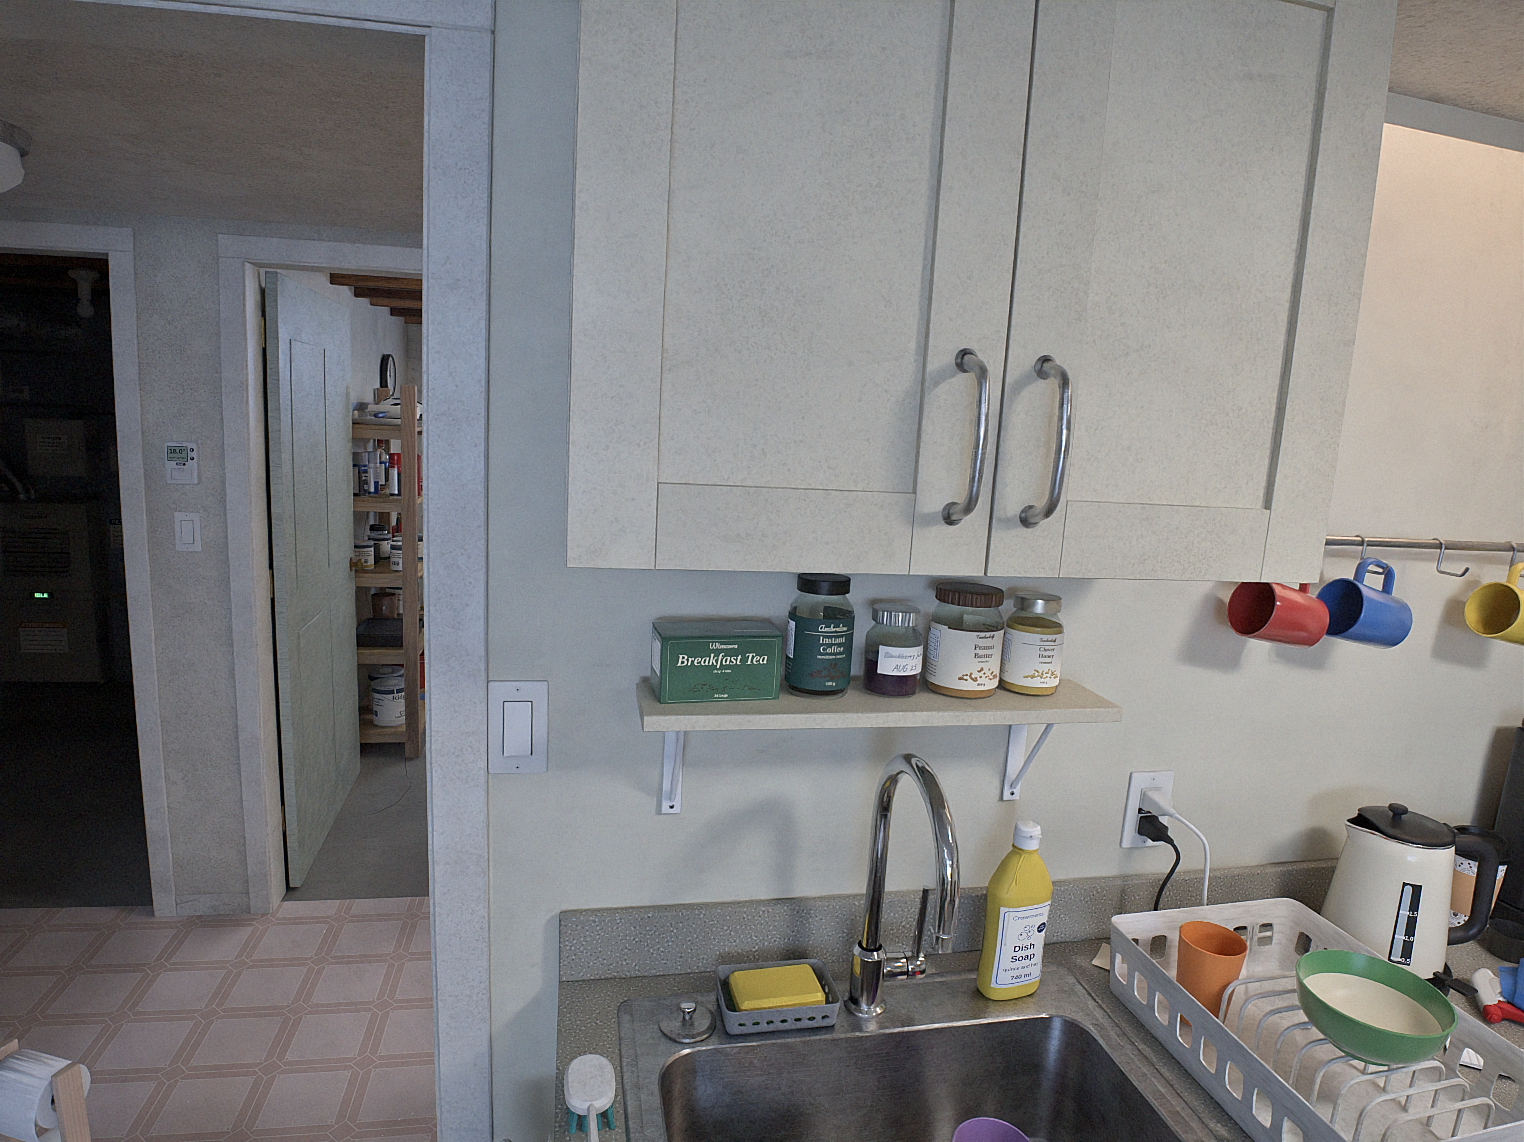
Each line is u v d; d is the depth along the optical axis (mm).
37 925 2524
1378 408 1187
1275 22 729
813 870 1134
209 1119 1882
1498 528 1270
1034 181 703
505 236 924
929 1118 1036
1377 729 1289
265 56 941
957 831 1168
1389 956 1102
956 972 1127
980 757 1154
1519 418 1243
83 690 4592
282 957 2481
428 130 883
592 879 1074
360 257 2420
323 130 1543
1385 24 742
